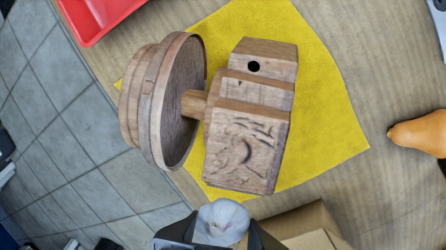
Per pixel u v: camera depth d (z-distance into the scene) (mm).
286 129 218
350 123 355
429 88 297
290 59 235
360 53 312
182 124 321
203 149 433
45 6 1383
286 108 229
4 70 1725
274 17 321
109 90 429
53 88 1646
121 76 412
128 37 380
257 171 242
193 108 303
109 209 2049
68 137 1807
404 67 299
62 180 2072
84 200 2101
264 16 324
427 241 412
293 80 236
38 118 1822
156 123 246
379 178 381
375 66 313
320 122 367
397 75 307
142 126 250
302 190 425
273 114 222
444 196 358
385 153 360
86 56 411
